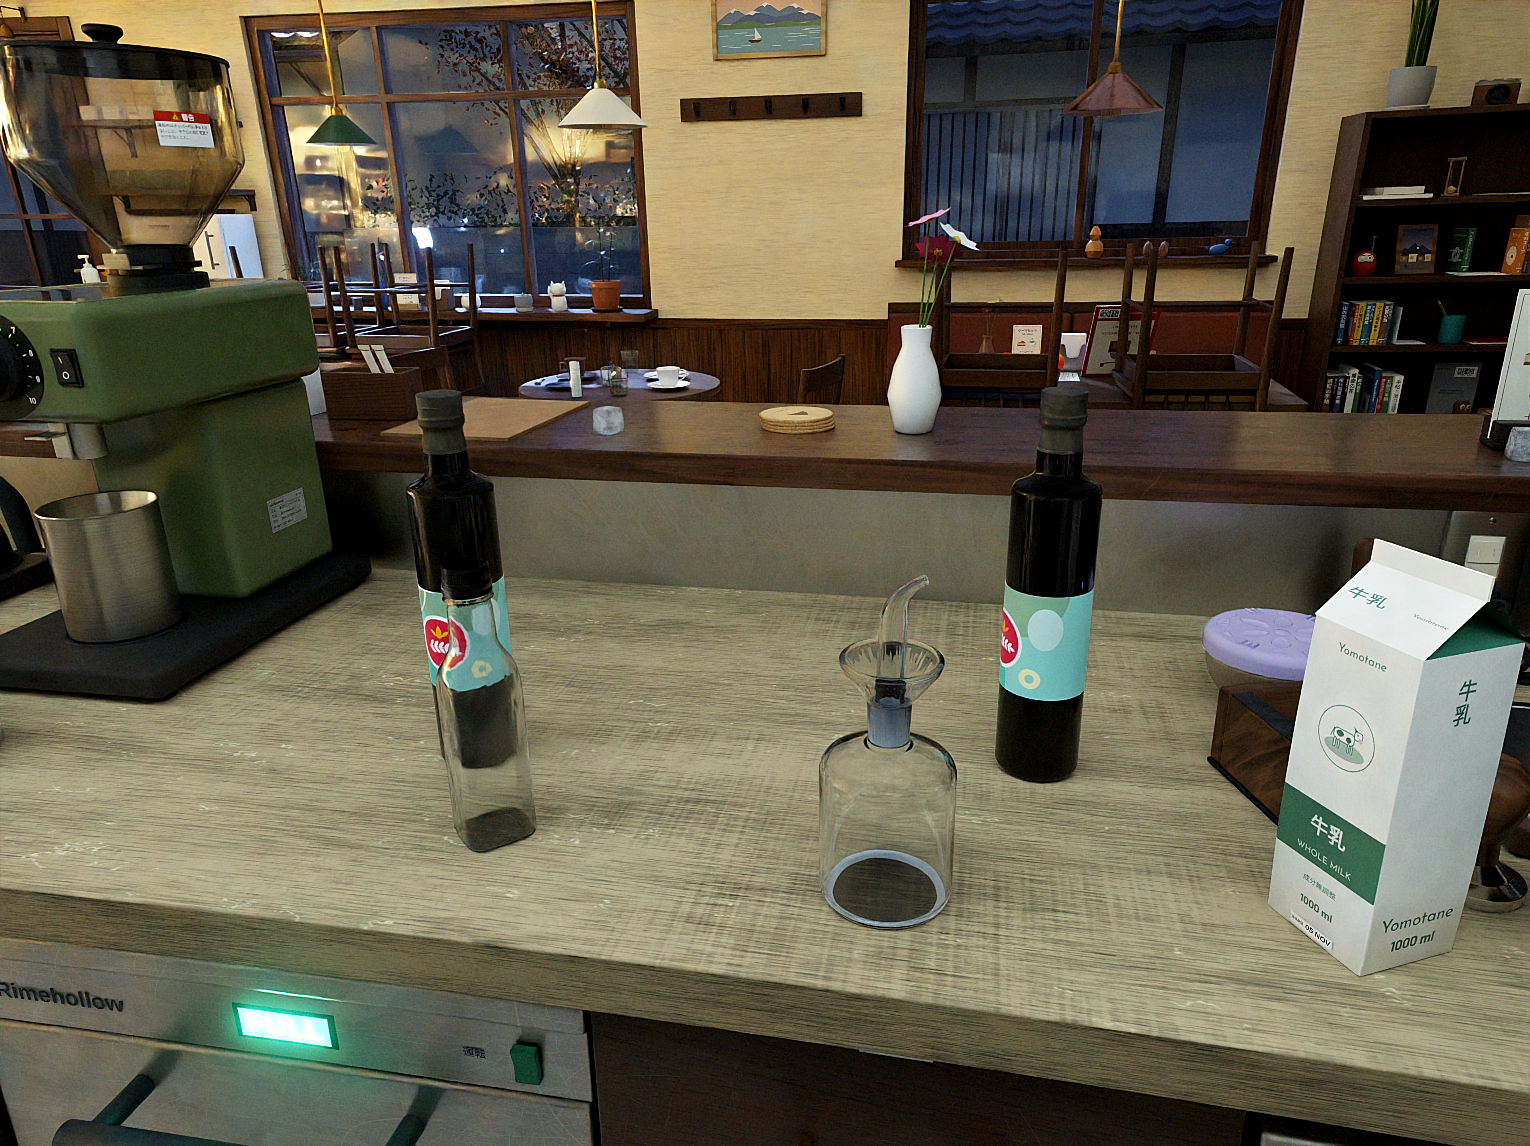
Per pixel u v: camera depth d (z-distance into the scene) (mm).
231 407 1054
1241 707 773
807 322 4531
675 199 4476
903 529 1138
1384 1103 545
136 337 910
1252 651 853
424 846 733
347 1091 768
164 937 689
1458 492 1004
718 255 4517
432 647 796
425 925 653
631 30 4317
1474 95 3680
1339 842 597
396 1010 732
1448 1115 540
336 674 1003
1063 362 3676
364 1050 751
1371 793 572
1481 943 626
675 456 1153
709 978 610
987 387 3231
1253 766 763
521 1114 741
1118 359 3437
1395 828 566
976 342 4349
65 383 879
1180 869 694
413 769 832
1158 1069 567
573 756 846
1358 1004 580
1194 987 592
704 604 1159
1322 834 608
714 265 4535
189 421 1028
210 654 993
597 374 3880
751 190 4399
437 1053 737
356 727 901
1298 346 4175
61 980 789
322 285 4246
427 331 4588
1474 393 4023
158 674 936
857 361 4544
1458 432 1171
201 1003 768
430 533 758
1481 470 1016
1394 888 582
